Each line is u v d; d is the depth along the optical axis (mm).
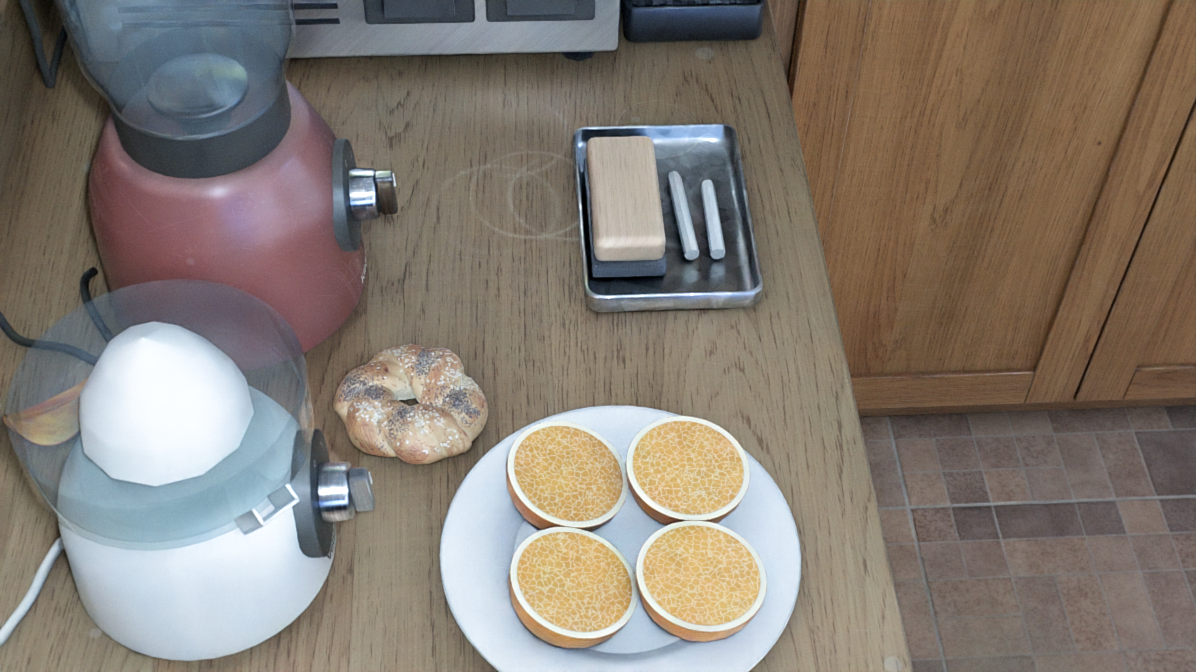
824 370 1014
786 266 1074
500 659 853
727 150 1145
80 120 1156
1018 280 1871
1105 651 1924
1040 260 1846
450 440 944
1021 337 1954
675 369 1011
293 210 929
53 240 1075
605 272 1053
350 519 930
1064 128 1687
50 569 899
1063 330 1937
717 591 852
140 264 929
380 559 912
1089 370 2002
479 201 1109
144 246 919
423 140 1150
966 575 1992
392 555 914
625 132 1141
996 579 1989
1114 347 1969
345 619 885
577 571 861
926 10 1553
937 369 1993
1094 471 2105
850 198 1748
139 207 910
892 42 1582
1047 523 2047
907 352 1963
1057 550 2020
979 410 2161
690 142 1149
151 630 833
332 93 1182
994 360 1986
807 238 1092
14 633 874
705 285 1057
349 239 971
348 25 1161
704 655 860
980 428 2149
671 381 1005
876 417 2157
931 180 1734
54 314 1030
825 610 896
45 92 1176
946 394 2022
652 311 1044
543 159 1139
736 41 1234
